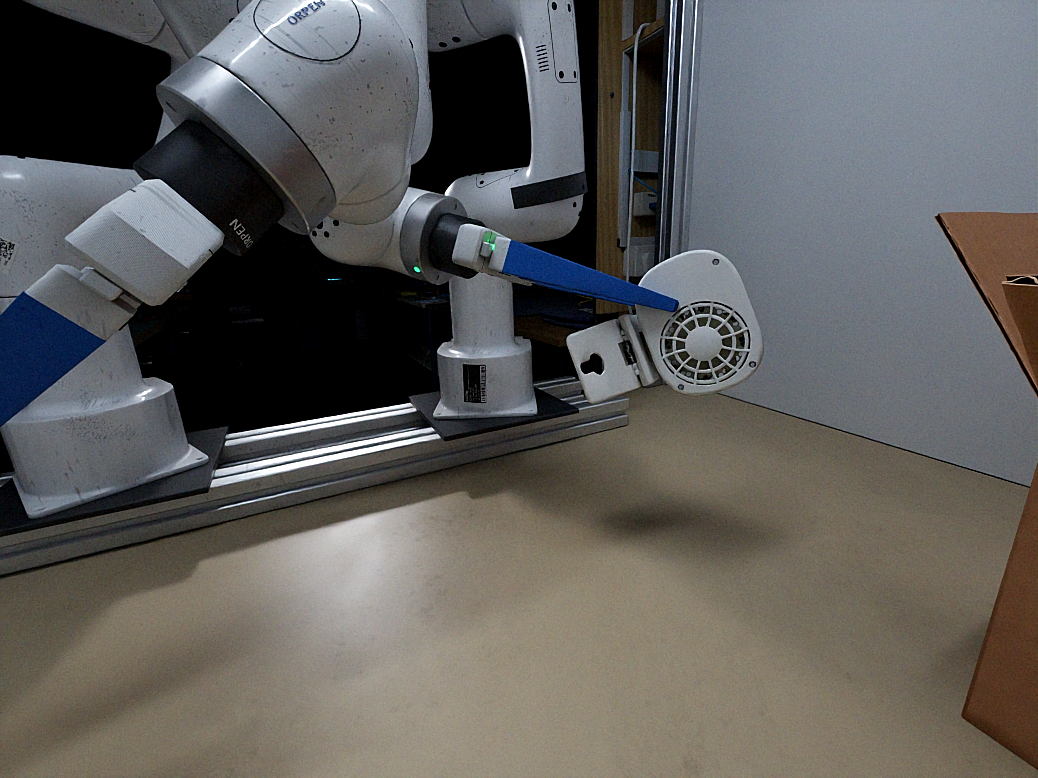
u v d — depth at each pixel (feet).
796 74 1.880
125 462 1.329
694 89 2.296
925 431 1.670
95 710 0.834
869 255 1.744
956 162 1.483
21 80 7.519
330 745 0.757
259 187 0.652
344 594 1.100
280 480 1.470
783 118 1.954
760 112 2.040
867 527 1.277
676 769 0.703
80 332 0.495
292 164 0.633
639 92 3.303
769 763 0.706
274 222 0.717
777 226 2.050
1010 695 0.698
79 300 0.489
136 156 12.137
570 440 1.948
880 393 1.783
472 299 1.764
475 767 0.716
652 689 0.832
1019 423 1.444
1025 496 1.397
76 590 1.151
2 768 0.742
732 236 2.264
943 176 1.517
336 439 1.897
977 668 0.732
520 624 0.990
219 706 0.832
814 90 1.828
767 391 2.222
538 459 1.780
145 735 0.786
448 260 1.258
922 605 0.998
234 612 1.057
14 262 1.168
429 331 7.711
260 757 0.743
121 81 11.682
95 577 1.197
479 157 16.392
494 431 1.781
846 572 1.106
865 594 1.035
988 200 1.430
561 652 0.916
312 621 1.021
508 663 0.896
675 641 0.931
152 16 1.035
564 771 0.706
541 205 1.533
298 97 0.617
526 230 1.619
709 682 0.841
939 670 0.846
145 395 1.414
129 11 1.002
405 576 1.154
